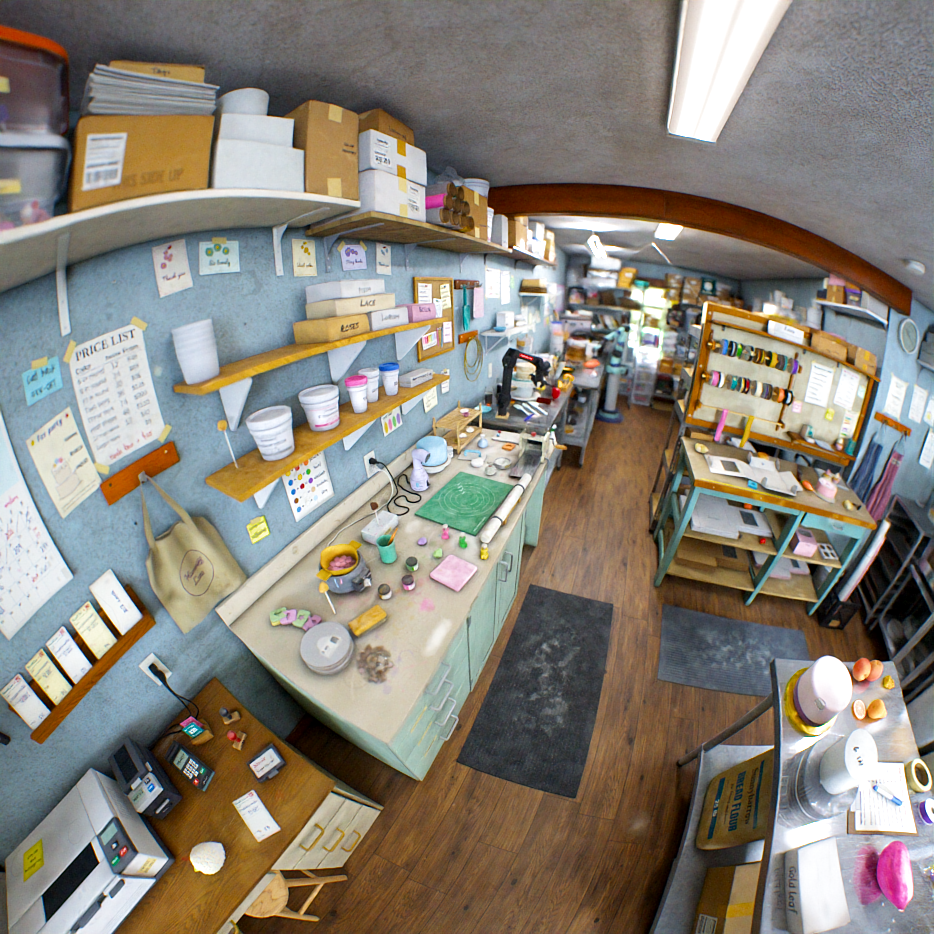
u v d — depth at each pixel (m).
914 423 0.959
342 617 0.965
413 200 0.902
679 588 2.035
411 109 0.685
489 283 2.289
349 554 1.126
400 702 0.738
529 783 1.106
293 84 0.391
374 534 1.242
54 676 0.256
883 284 0.729
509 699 1.489
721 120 0.402
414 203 0.912
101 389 0.450
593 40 0.277
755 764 0.585
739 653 1.508
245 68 0.243
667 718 1.286
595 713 1.380
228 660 0.895
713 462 1.743
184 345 0.554
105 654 0.424
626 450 3.861
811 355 1.403
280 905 0.301
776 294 2.355
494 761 1.210
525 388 2.573
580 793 1.036
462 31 0.293
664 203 1.310
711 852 0.474
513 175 1.403
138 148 0.176
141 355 0.534
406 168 0.811
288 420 0.855
